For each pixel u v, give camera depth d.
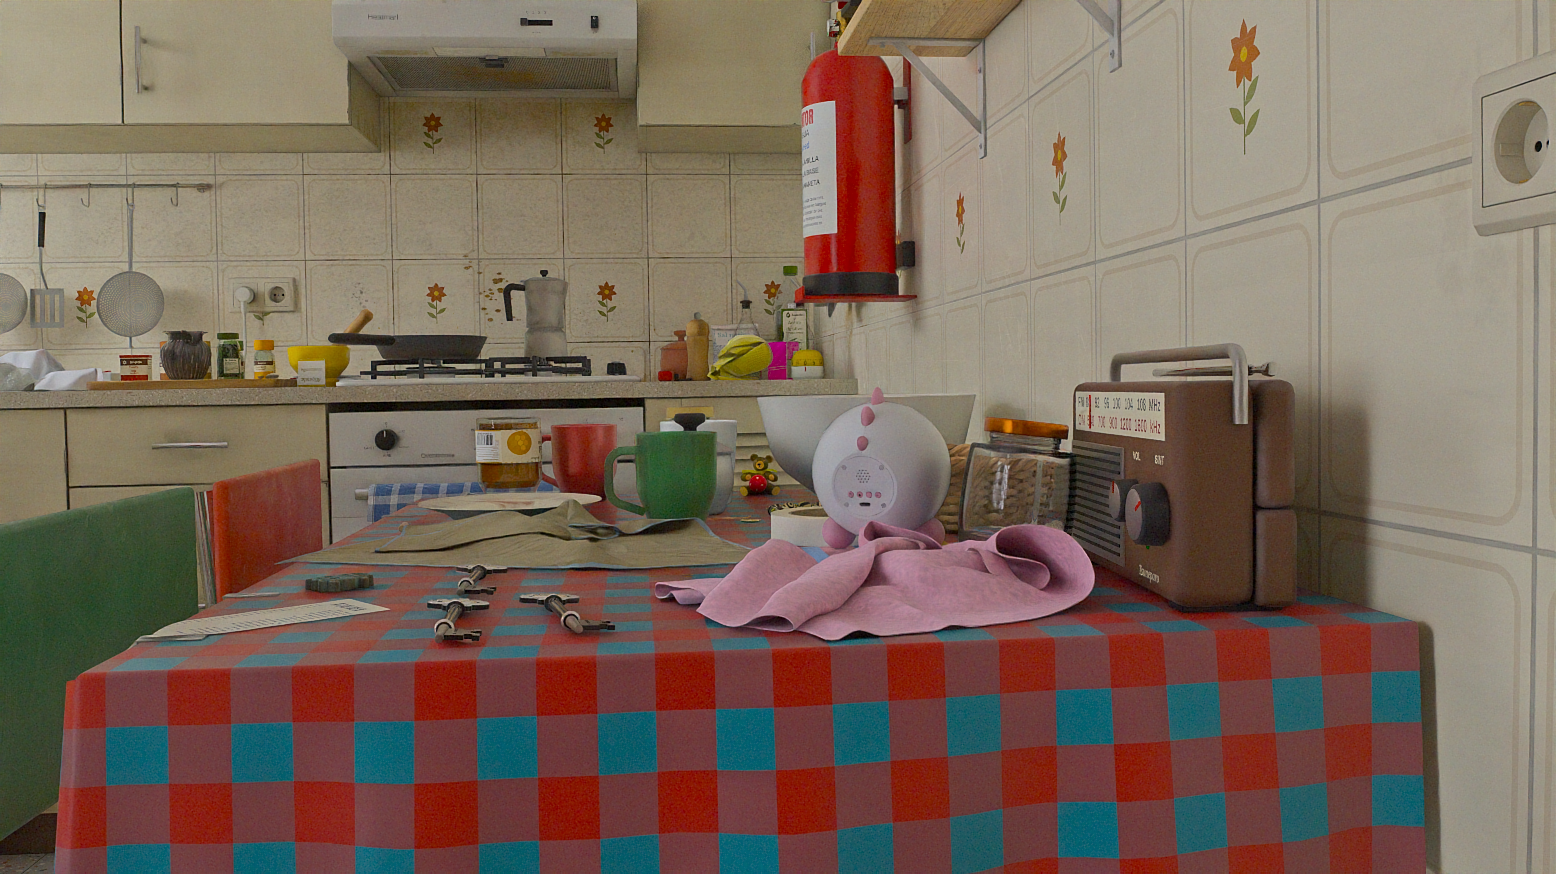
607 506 1.464
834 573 0.774
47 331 2.891
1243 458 0.724
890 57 2.126
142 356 2.658
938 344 1.834
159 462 2.362
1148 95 1.071
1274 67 0.859
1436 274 0.689
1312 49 0.810
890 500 0.955
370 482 2.409
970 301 1.655
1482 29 0.645
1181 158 1.009
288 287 2.939
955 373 1.740
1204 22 0.962
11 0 2.549
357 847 0.620
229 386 2.417
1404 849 0.689
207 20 2.594
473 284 2.995
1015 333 1.462
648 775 0.644
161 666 0.629
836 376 2.765
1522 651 0.625
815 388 2.490
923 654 0.660
